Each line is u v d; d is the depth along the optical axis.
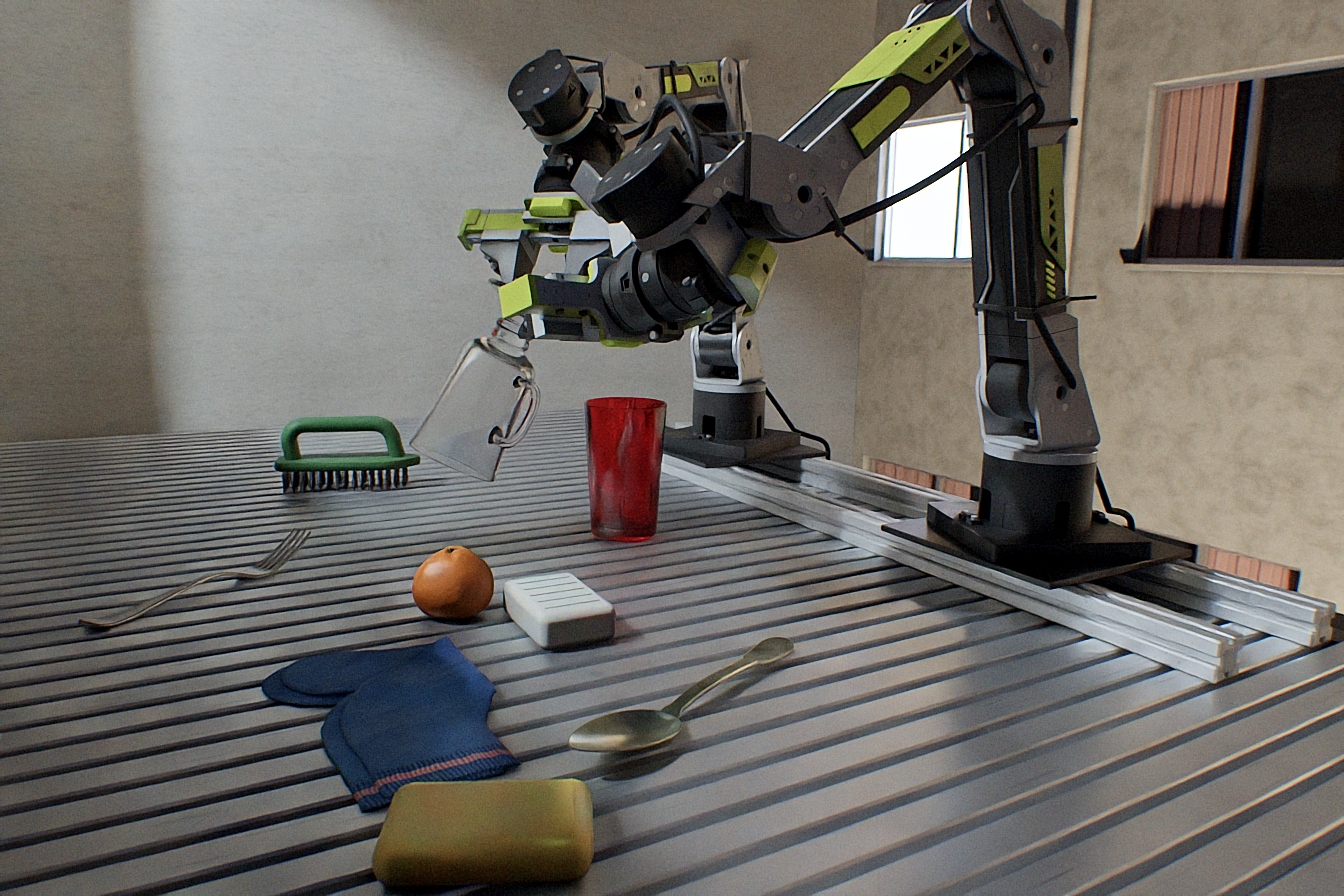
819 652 0.669
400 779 0.483
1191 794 0.491
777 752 0.530
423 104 2.076
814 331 2.741
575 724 0.556
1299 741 0.549
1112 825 0.478
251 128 1.909
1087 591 0.716
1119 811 0.479
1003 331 0.790
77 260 1.792
